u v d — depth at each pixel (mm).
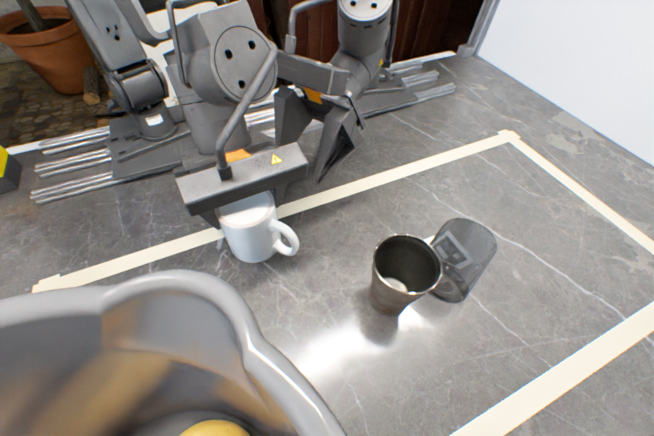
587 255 477
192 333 195
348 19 316
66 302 166
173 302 185
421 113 699
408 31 1412
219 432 280
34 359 189
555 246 486
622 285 447
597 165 605
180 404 303
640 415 348
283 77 339
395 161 598
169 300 184
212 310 180
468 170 587
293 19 321
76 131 1867
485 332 401
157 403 289
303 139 632
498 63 831
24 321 165
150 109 528
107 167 569
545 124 684
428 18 1410
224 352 190
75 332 181
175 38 226
